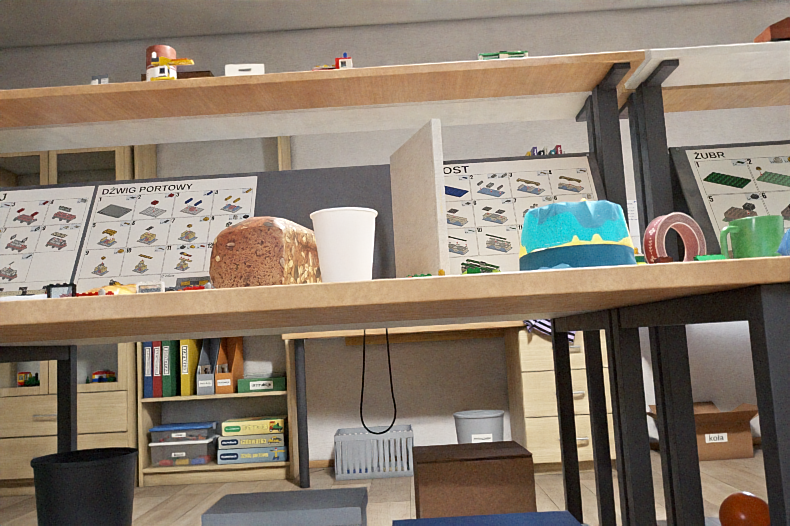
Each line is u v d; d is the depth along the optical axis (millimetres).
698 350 3971
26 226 1394
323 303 786
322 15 4063
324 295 787
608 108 1422
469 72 1325
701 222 1324
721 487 2927
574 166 1415
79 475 1477
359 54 4206
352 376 4000
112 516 1511
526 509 1452
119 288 1140
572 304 1090
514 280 784
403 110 1522
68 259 1344
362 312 961
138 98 1364
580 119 1616
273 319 1028
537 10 4150
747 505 1416
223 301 789
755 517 1401
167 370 3723
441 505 1448
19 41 4178
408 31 4214
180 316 804
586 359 2014
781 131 4095
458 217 1356
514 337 3564
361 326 1728
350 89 1379
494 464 1460
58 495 1472
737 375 3951
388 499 3047
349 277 899
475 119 1612
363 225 909
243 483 3602
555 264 940
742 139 4096
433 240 1033
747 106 1629
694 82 1448
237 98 1393
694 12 4185
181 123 1526
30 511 3210
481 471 1458
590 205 957
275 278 1008
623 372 1364
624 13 4195
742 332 3976
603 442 1968
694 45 4164
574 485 1958
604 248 934
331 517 1454
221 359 3848
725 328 3980
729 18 4176
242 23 4107
